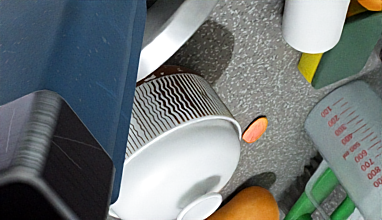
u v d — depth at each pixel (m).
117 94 0.073
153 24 0.391
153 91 0.518
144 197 0.513
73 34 0.070
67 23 0.071
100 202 0.059
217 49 0.610
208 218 0.889
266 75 0.694
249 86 0.693
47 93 0.059
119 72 0.075
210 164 0.521
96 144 0.062
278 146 0.851
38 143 0.055
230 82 0.667
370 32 0.666
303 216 0.986
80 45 0.070
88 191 0.058
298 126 0.835
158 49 0.381
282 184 0.962
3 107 0.060
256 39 0.632
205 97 0.531
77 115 0.062
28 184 0.052
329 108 0.798
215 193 0.526
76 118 0.061
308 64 0.692
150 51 0.382
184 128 0.507
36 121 0.056
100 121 0.067
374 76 0.840
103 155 0.063
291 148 0.878
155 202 0.521
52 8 0.075
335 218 0.929
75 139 0.059
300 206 0.958
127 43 0.081
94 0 0.077
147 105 0.512
